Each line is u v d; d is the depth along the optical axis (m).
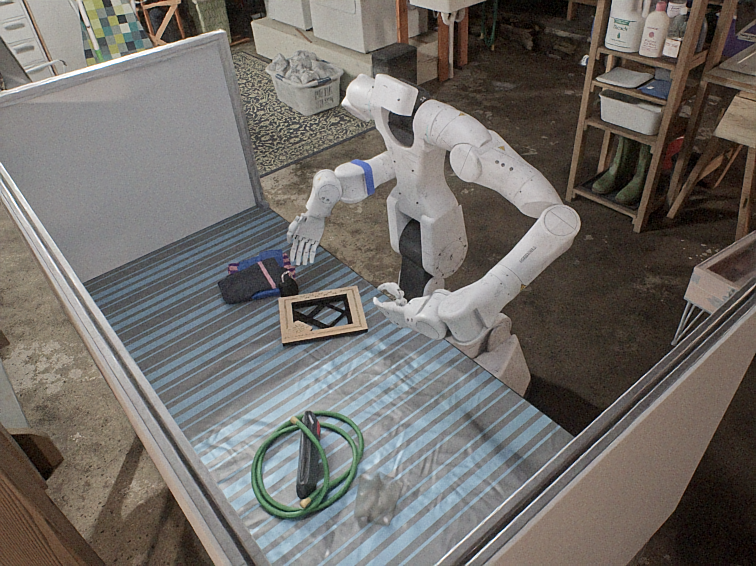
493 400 1.513
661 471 0.900
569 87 4.870
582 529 0.728
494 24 4.654
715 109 4.371
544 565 0.687
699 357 0.716
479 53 5.631
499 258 3.202
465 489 1.328
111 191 1.934
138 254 2.106
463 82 5.116
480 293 1.239
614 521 0.847
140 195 2.004
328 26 4.997
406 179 1.612
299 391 1.583
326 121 4.698
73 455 2.416
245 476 1.396
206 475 0.640
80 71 1.697
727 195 3.503
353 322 1.745
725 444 2.235
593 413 2.387
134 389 0.745
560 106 4.605
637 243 3.214
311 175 4.057
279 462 1.418
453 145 1.371
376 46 4.827
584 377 2.532
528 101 4.720
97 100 1.773
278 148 4.395
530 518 0.576
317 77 4.697
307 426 1.410
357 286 1.902
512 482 1.333
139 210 2.028
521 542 0.570
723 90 4.611
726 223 3.293
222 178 2.176
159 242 2.137
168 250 2.136
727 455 2.199
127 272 2.052
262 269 1.883
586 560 0.854
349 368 1.633
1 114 1.633
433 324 1.273
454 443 1.423
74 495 2.273
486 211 3.561
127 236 2.046
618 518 0.856
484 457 1.387
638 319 2.773
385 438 1.448
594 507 0.711
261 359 1.684
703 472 2.154
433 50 4.981
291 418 1.436
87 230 1.945
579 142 3.310
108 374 0.767
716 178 3.518
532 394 2.482
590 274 3.045
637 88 2.934
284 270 1.941
